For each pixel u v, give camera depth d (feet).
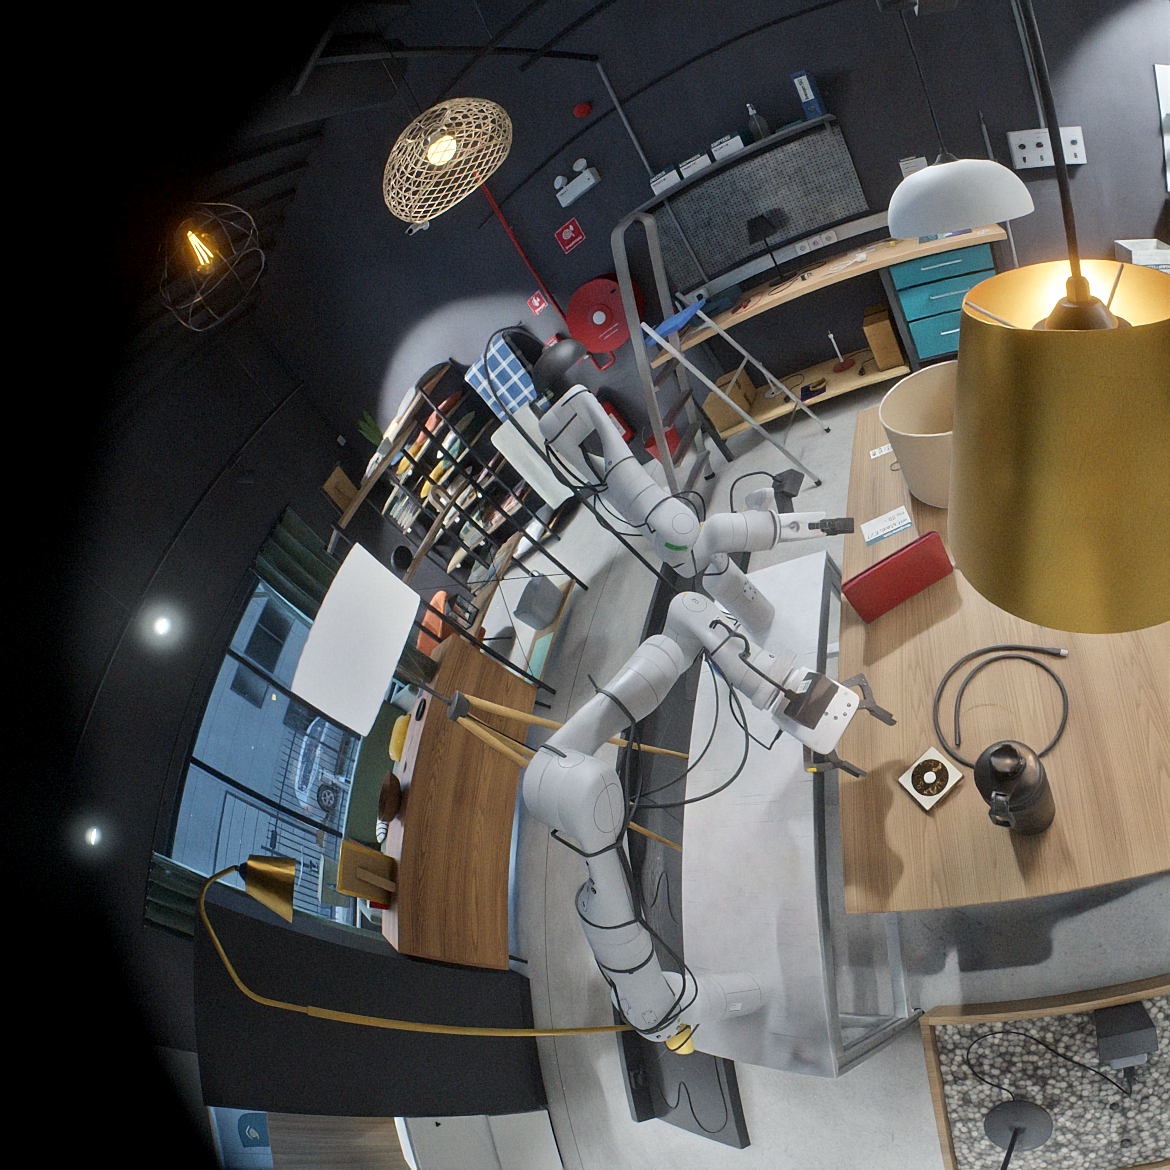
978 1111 2.804
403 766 3.508
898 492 3.471
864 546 3.264
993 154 5.419
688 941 2.591
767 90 3.394
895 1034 3.001
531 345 6.111
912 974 3.898
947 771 2.350
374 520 6.071
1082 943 3.780
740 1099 3.272
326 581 4.155
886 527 3.307
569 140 2.521
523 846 5.401
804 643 3.585
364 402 3.846
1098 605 0.903
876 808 2.368
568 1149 2.486
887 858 2.231
